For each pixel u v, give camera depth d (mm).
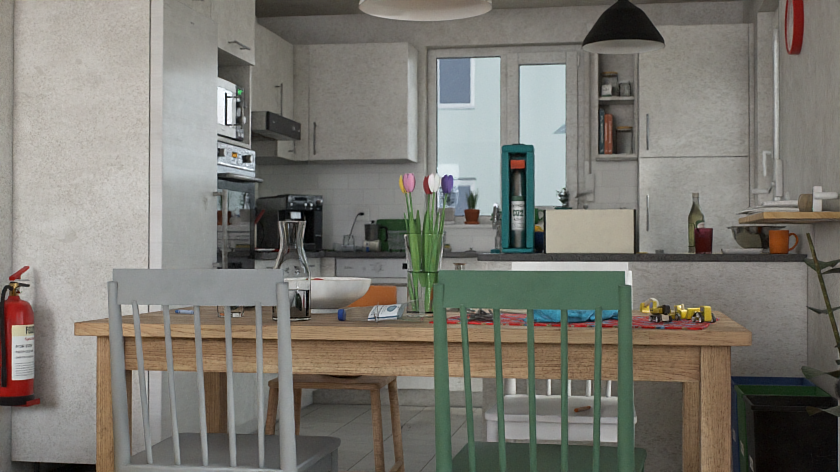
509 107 7097
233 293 2343
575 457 2515
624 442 2215
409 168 7122
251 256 5373
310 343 2701
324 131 6879
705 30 6258
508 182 4702
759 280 4496
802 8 4542
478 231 7039
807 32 4455
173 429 2410
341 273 6603
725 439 2509
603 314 2754
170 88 4324
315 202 6820
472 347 2633
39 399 4198
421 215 7104
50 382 4310
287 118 6310
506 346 2619
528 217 4685
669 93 6287
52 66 4327
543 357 2603
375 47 6831
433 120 7201
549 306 2210
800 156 4639
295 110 6913
